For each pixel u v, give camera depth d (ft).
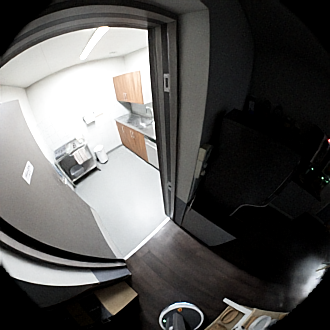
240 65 1.881
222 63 1.187
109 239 4.322
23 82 1.467
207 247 4.287
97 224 4.369
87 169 7.448
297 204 3.399
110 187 7.129
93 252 2.232
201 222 3.429
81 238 2.234
